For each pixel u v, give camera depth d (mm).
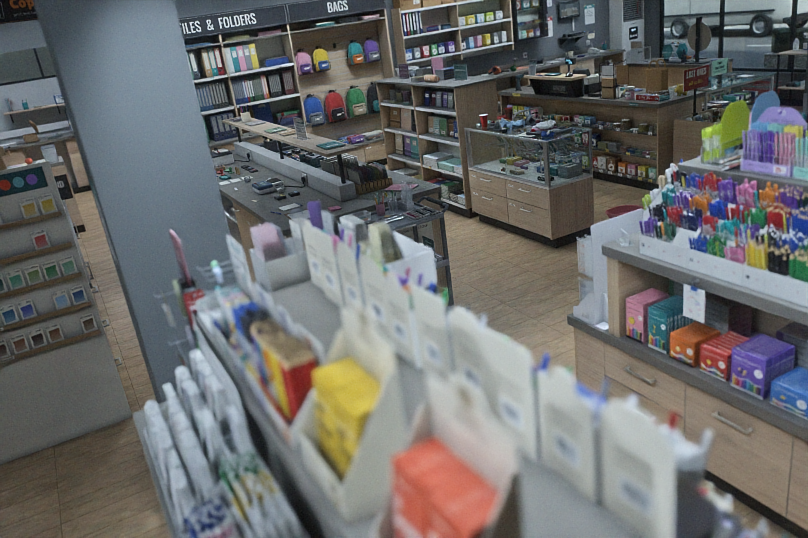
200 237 2495
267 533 1338
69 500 3524
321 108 9353
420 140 7364
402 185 4926
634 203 6686
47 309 3814
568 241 5910
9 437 3900
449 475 935
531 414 1198
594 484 1095
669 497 956
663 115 6604
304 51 9166
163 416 2216
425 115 7312
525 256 5788
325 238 1917
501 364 1239
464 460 962
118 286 6474
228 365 1740
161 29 2250
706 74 6577
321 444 1290
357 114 9575
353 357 1280
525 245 6028
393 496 1008
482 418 878
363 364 1239
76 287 3852
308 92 9342
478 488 903
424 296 1461
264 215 4737
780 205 2446
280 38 8985
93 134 2238
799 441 2479
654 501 987
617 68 7064
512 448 834
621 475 1036
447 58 10240
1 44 7584
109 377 4079
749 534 1185
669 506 961
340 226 2411
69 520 3375
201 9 8459
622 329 3177
